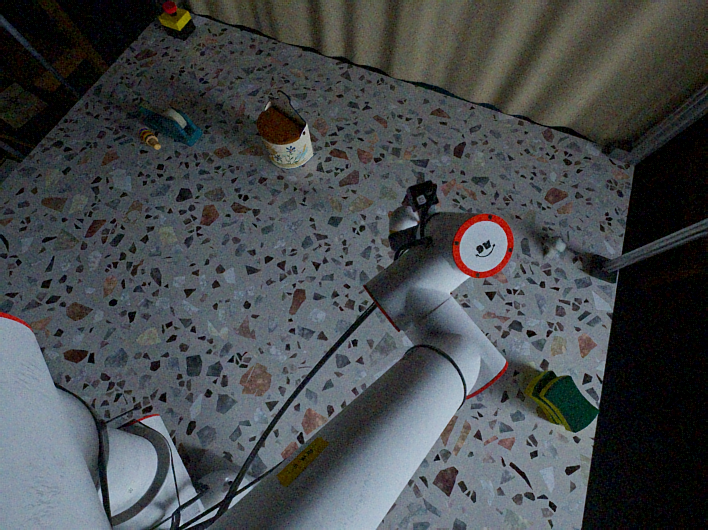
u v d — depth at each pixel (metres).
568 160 0.878
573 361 0.700
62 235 0.781
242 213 0.808
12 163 1.554
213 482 0.564
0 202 0.808
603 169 0.870
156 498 0.428
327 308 0.731
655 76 0.711
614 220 0.818
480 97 0.924
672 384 1.500
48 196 0.816
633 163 0.867
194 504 0.459
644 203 1.825
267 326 0.715
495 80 0.869
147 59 0.979
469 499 0.612
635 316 1.605
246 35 1.020
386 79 0.967
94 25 2.236
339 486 0.194
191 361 0.688
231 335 0.707
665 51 0.671
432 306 0.367
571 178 0.858
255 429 0.646
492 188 0.844
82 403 0.216
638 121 0.805
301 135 0.765
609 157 0.881
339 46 0.966
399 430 0.238
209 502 0.506
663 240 0.613
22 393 0.152
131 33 2.216
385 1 0.802
